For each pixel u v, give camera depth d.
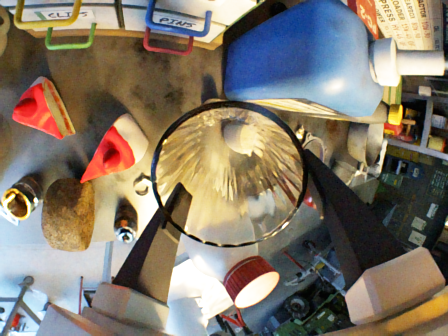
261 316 2.911
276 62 0.178
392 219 3.739
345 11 0.108
